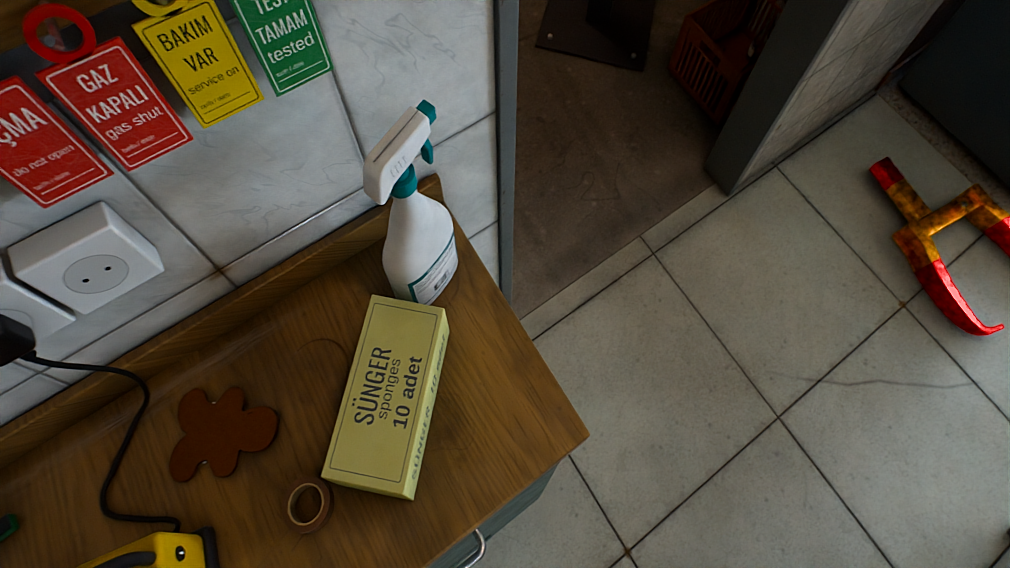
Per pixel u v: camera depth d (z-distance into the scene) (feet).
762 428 5.185
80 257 1.567
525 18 7.189
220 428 2.140
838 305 5.700
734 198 6.181
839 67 5.213
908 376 5.419
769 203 6.167
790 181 6.293
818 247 5.962
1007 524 4.906
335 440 1.937
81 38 1.273
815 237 6.010
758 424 5.199
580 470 4.997
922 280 5.813
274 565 1.987
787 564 4.737
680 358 5.435
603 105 6.655
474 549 4.023
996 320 5.677
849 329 5.598
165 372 2.251
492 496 2.096
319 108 1.832
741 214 6.102
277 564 1.988
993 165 6.248
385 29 1.762
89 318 1.890
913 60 6.824
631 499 4.911
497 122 2.494
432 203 2.021
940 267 5.612
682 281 5.764
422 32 1.862
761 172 6.330
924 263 5.843
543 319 5.560
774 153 6.134
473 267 2.471
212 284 2.139
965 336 5.599
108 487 2.075
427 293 2.278
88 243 1.550
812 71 4.794
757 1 6.729
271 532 2.029
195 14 1.298
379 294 2.408
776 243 5.969
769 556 4.758
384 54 1.833
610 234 5.961
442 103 2.183
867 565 4.749
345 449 1.926
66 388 2.069
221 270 2.117
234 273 2.170
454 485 2.108
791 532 4.837
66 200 1.531
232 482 2.093
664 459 5.053
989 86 5.927
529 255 5.838
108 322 1.956
